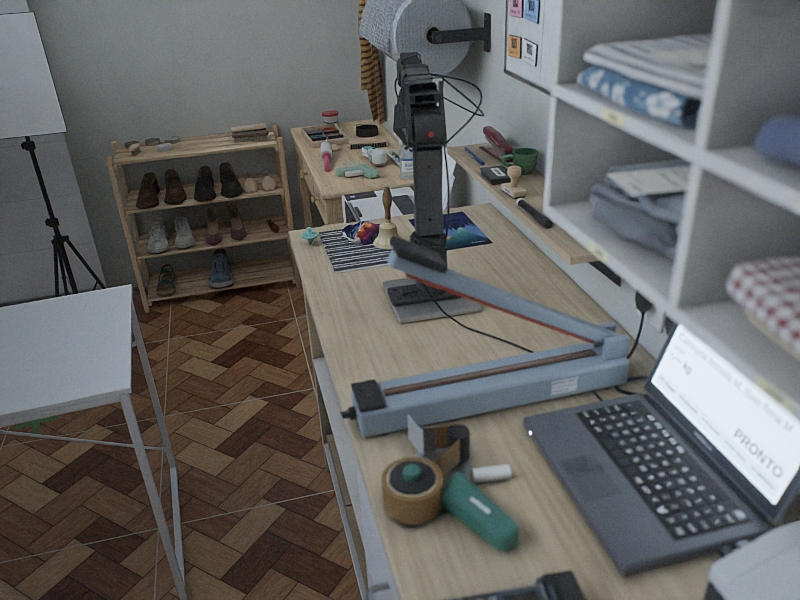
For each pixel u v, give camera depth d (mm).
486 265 1740
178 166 3417
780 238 723
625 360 1253
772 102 643
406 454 1149
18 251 3286
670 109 716
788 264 681
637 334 1355
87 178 3336
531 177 1701
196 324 3292
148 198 3172
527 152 1731
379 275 1719
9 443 2590
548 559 952
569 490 1042
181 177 3446
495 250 1813
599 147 972
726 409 1048
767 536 789
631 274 808
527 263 1740
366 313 1559
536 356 1277
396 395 1194
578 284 1638
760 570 765
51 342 1781
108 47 3098
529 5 1613
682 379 1140
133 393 2831
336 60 3370
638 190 855
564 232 1409
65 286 3251
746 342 671
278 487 2327
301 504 2255
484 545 978
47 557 2112
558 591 853
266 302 3449
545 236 1404
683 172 903
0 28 2391
